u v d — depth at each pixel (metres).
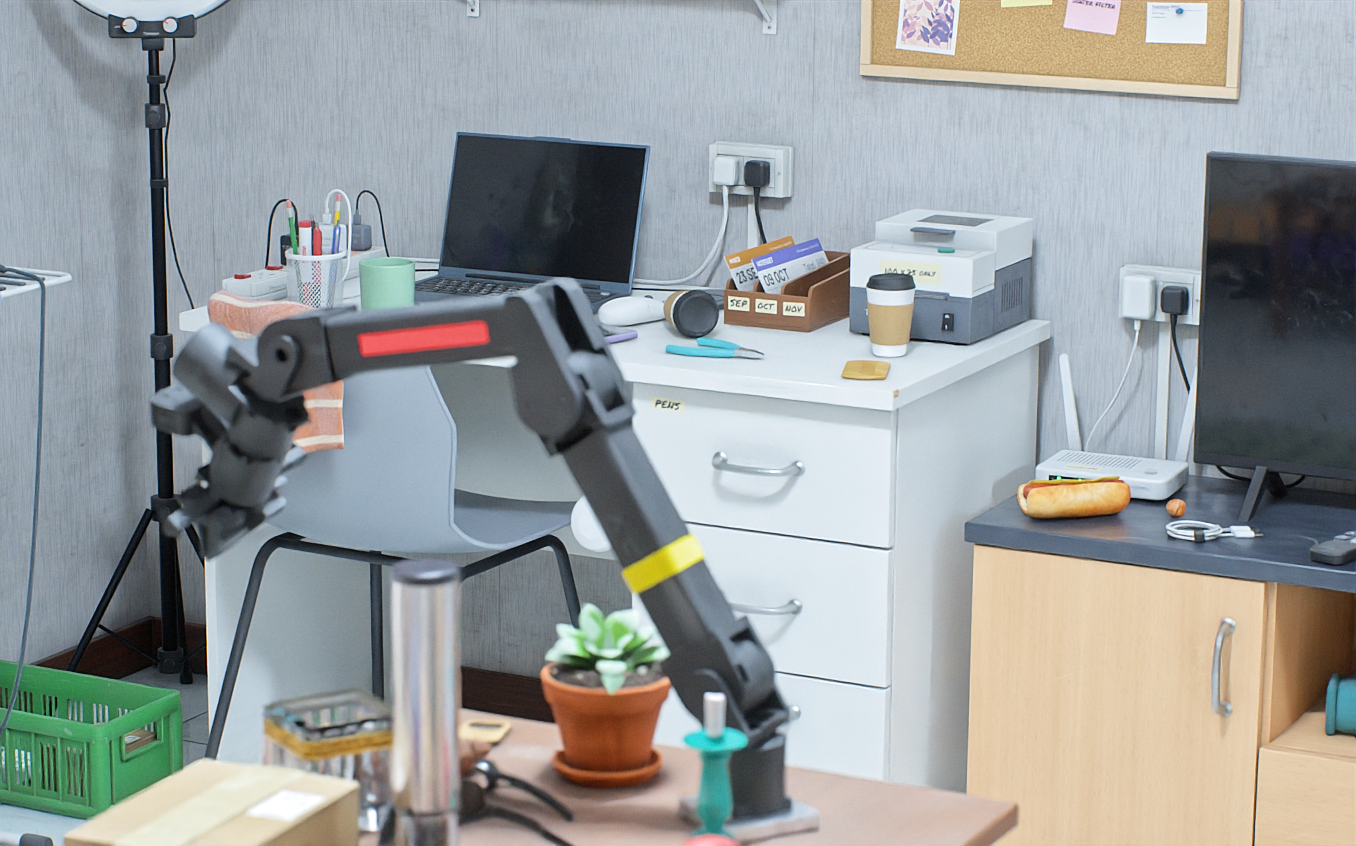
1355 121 4.504
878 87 4.818
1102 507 4.422
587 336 2.727
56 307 5.312
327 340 2.764
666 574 2.659
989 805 2.746
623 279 4.841
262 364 2.785
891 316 4.442
